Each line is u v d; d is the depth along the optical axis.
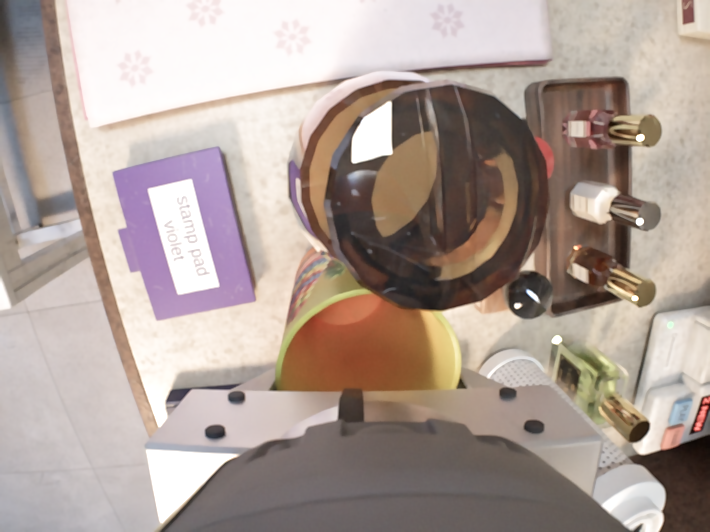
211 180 0.259
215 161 0.256
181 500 0.115
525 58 0.264
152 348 0.302
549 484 0.055
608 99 0.288
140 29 0.229
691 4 0.259
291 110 0.268
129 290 0.287
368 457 0.057
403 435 0.065
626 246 0.308
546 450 0.112
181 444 0.113
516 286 0.252
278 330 0.310
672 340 0.344
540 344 0.345
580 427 0.119
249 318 0.305
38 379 1.221
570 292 0.331
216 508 0.052
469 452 0.061
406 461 0.055
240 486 0.057
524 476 0.055
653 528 0.191
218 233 0.269
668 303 0.354
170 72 0.240
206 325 0.302
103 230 0.273
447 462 0.055
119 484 1.373
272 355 0.316
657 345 0.346
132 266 0.268
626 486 0.188
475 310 0.327
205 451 0.112
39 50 0.956
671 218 0.328
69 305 1.169
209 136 0.266
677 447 0.401
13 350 1.182
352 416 0.099
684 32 0.273
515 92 0.282
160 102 0.244
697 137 0.310
